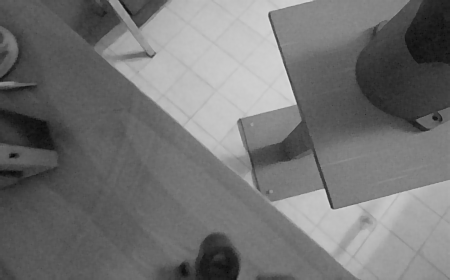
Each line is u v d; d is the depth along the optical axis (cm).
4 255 15.9
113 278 15.4
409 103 28.7
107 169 16.9
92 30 124.1
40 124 16.9
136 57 119.8
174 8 125.0
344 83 33.0
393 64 26.9
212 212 16.0
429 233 97.5
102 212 16.3
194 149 16.9
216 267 8.5
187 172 16.6
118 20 124.8
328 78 33.3
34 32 19.5
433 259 95.4
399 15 28.2
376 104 31.7
